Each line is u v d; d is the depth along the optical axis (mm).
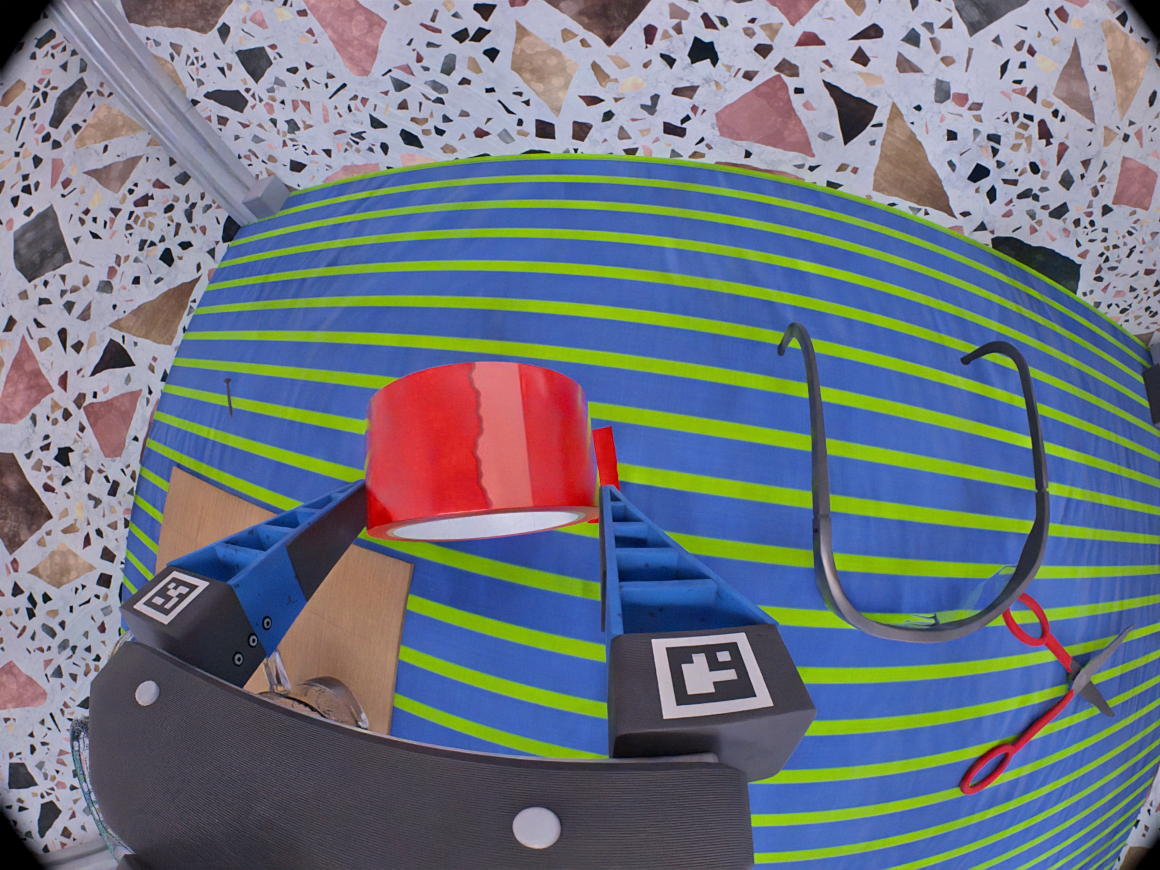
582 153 293
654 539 114
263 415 258
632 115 248
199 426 267
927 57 122
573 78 222
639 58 198
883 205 254
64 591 156
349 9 150
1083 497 168
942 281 230
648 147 276
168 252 258
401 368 251
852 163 231
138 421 263
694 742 53
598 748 179
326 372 259
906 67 137
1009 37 72
